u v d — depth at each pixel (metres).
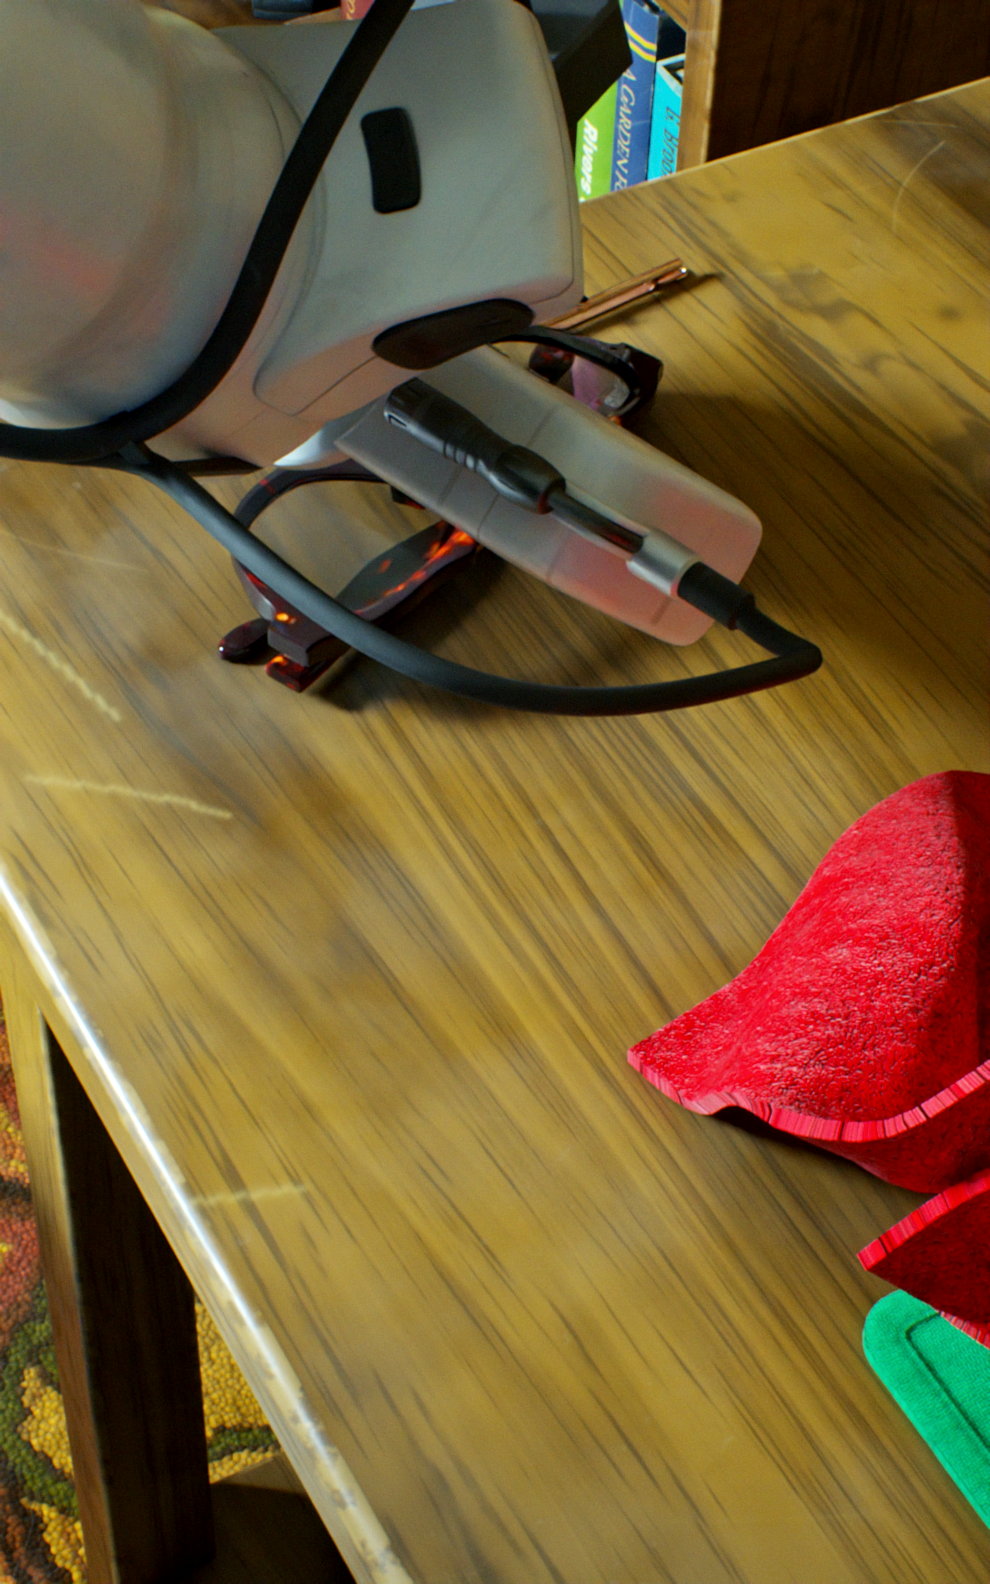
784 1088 0.584
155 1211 0.630
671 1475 0.571
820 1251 0.608
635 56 1.049
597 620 0.736
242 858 0.678
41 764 0.697
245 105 0.571
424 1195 0.615
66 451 0.576
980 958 0.653
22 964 0.672
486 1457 0.573
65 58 0.510
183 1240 0.614
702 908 0.671
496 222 0.582
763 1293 0.600
